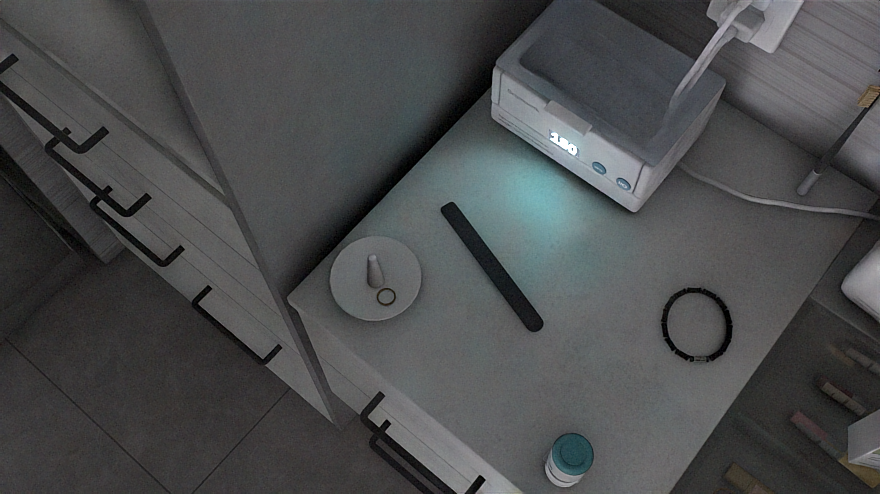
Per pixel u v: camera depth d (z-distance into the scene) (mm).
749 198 939
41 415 1616
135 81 818
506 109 943
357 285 901
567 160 937
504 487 881
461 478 1020
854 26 814
